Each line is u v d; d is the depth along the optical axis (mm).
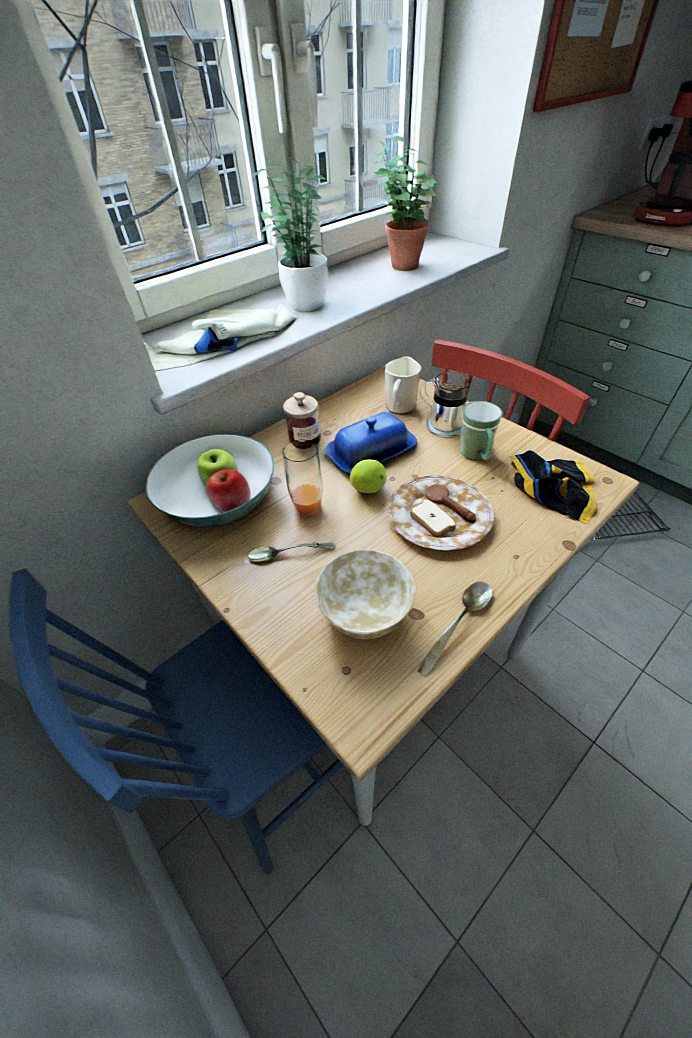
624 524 1773
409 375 991
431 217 1456
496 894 1037
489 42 1103
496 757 1231
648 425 1741
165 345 969
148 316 1018
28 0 669
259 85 926
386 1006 926
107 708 1238
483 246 1366
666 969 944
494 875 1061
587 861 1071
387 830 1129
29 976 496
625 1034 887
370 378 1182
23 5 669
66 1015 510
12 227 606
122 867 917
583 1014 907
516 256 1436
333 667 648
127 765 1257
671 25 1346
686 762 1203
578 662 1402
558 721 1287
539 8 1004
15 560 852
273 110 968
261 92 935
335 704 613
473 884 1051
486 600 706
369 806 959
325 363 1122
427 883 1056
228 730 873
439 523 803
